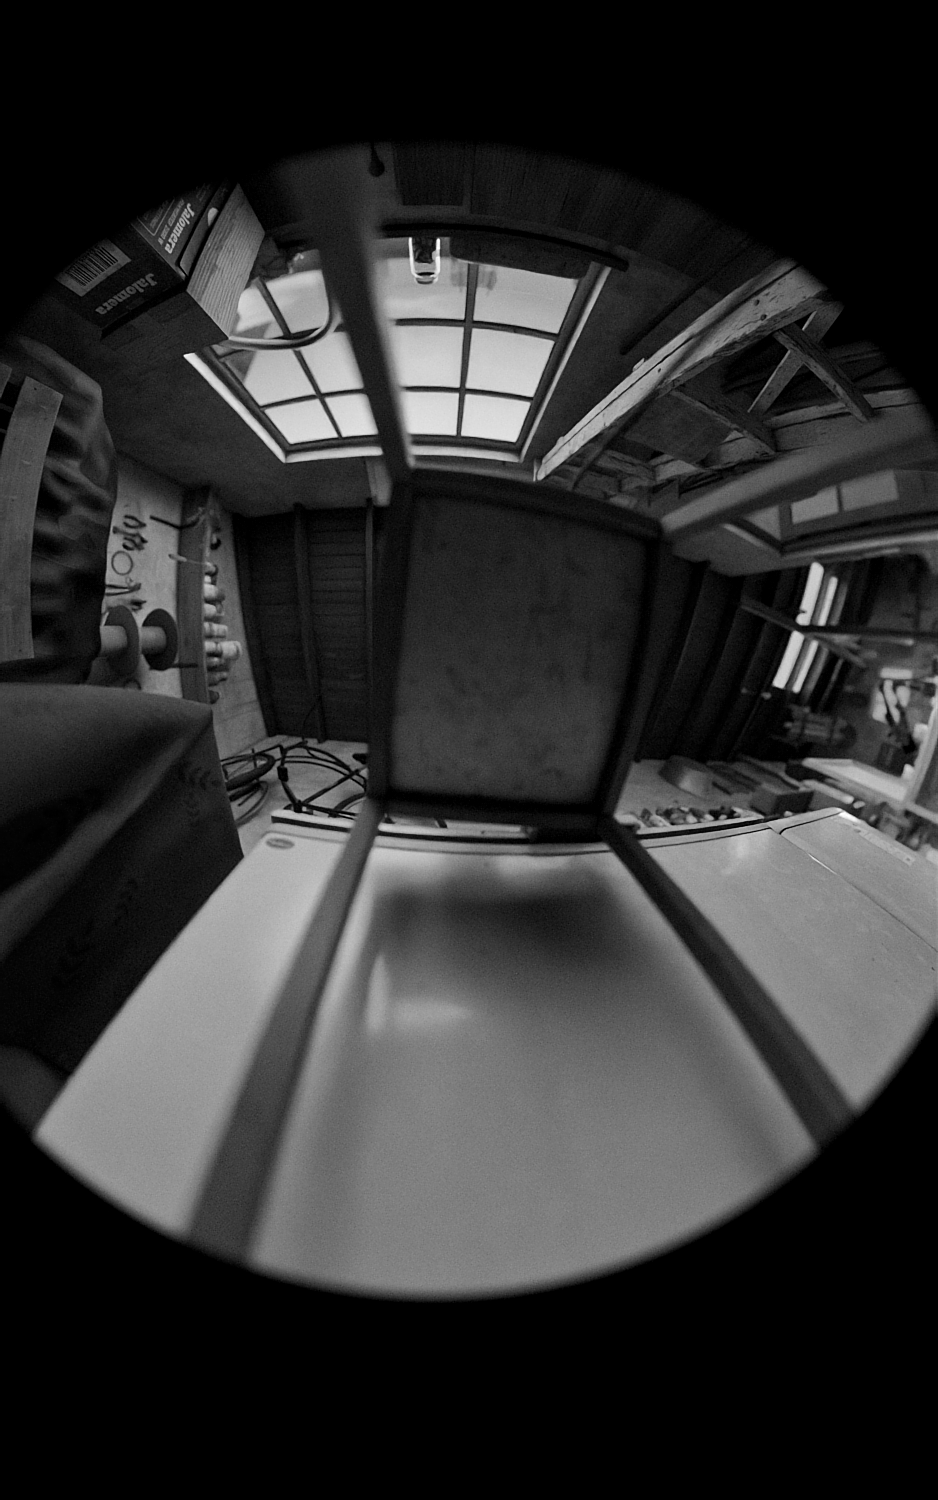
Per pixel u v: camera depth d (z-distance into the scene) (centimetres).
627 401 41.6
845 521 57.8
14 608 16.8
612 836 28.7
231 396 66.2
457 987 19.1
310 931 14.5
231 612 200.0
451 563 26.9
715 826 40.7
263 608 224.5
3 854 9.2
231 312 18.5
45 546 28.3
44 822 14.4
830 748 236.6
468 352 60.5
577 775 33.0
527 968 20.8
